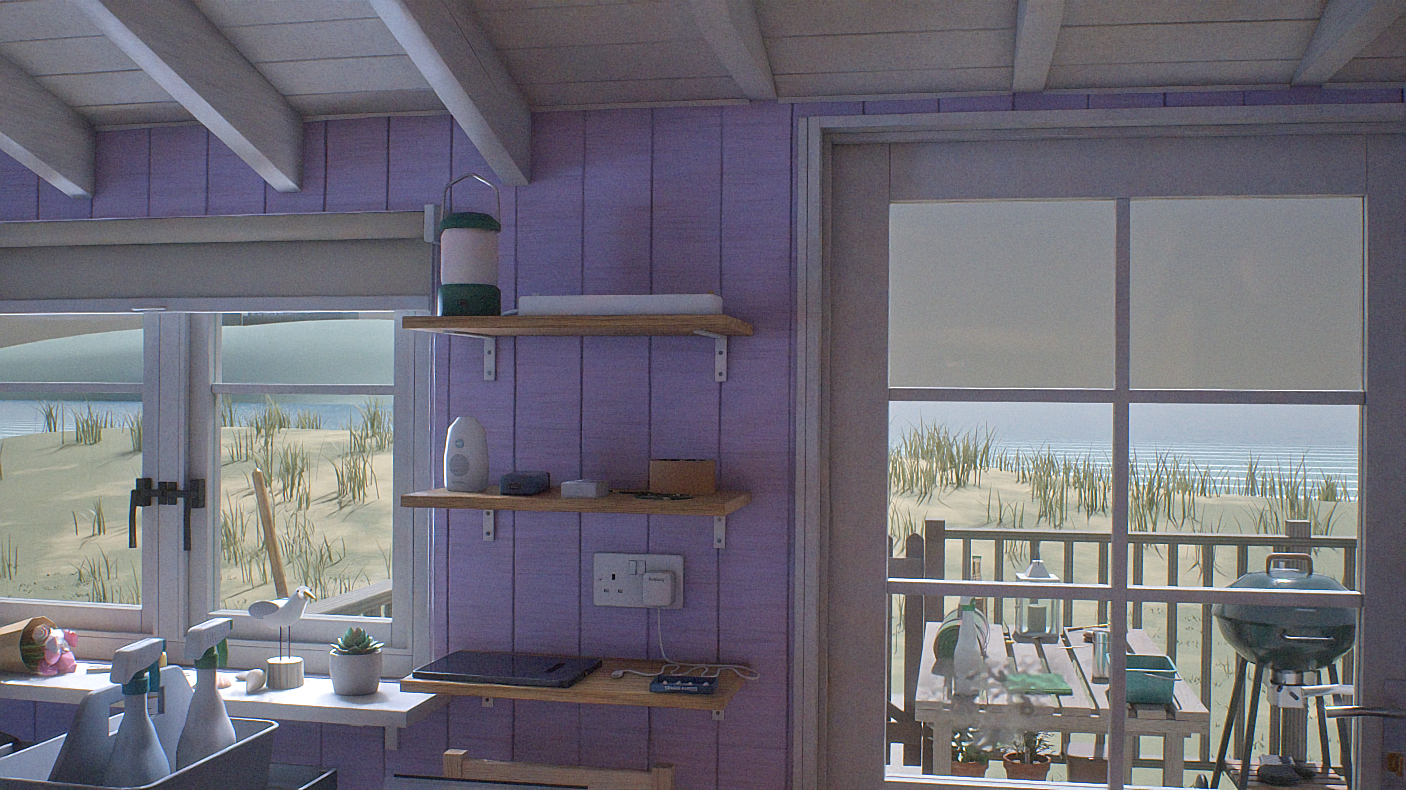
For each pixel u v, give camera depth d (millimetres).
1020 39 1711
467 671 1941
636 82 2039
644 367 2102
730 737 2074
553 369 2131
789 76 1993
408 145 2181
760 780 2064
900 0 1780
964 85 1986
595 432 2118
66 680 2147
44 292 2291
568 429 2126
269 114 2105
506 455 2146
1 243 2273
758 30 1858
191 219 2202
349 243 2180
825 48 1910
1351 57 1748
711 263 2082
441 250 1989
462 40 1839
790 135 2060
